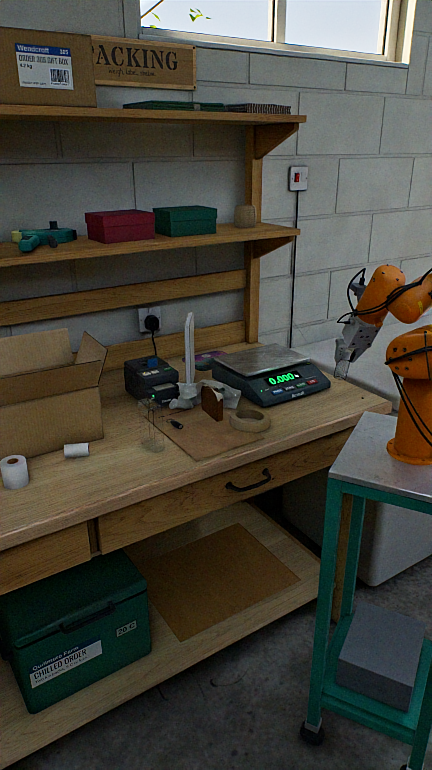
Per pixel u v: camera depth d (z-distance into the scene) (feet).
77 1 4.955
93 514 3.936
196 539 7.195
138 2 5.459
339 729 5.438
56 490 4.074
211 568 6.695
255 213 6.045
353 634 5.203
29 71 4.139
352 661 4.929
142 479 4.205
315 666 4.873
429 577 7.356
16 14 4.737
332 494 4.134
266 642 6.399
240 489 4.622
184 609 6.101
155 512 4.353
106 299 5.913
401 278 4.106
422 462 4.131
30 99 4.209
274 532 7.319
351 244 7.822
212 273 6.560
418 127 7.772
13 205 5.235
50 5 4.852
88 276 5.873
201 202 6.308
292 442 4.846
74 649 4.967
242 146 6.355
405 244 8.445
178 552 6.963
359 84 6.963
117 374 6.166
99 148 5.491
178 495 4.426
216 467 4.443
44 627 4.708
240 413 5.092
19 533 3.659
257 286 6.866
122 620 5.186
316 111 6.746
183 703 5.700
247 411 5.117
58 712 4.992
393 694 4.821
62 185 5.417
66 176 5.409
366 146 7.367
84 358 4.917
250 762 5.149
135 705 5.682
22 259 4.533
